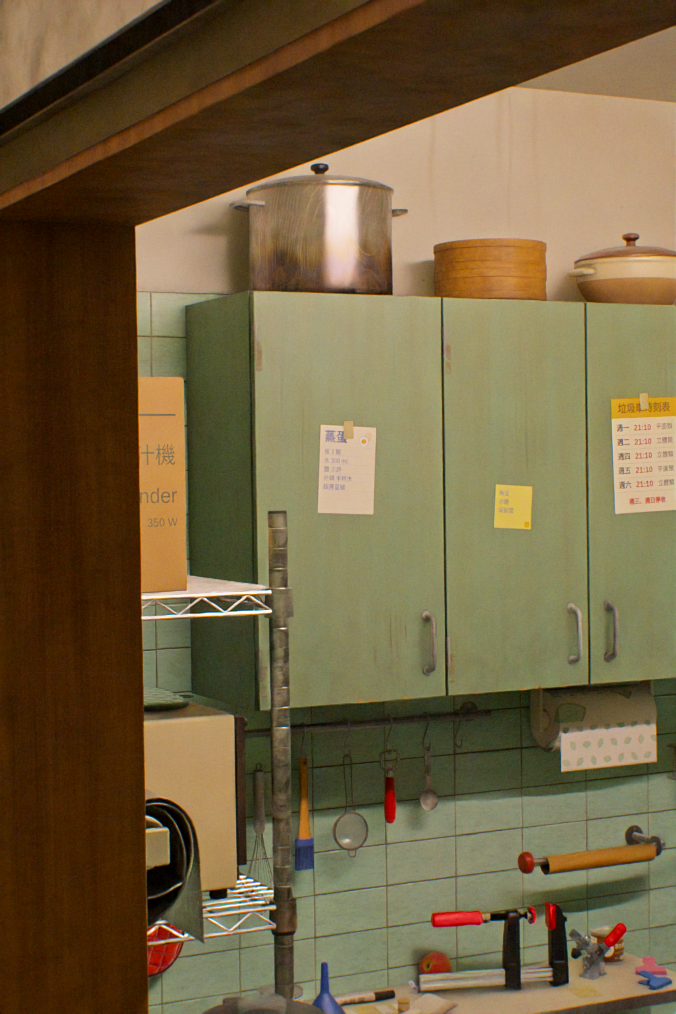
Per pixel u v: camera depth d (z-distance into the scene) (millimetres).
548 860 3434
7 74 1020
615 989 3373
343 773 3365
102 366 1348
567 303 3217
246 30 874
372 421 3044
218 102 905
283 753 2268
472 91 886
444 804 3465
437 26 755
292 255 3045
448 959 3419
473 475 3135
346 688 3029
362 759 3383
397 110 931
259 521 2952
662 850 3700
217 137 999
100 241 1346
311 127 974
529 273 3236
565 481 3221
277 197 3056
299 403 2982
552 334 3204
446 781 3466
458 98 903
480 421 3139
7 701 1319
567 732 3381
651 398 3302
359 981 3387
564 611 3224
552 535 3210
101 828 1353
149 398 2230
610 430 3263
